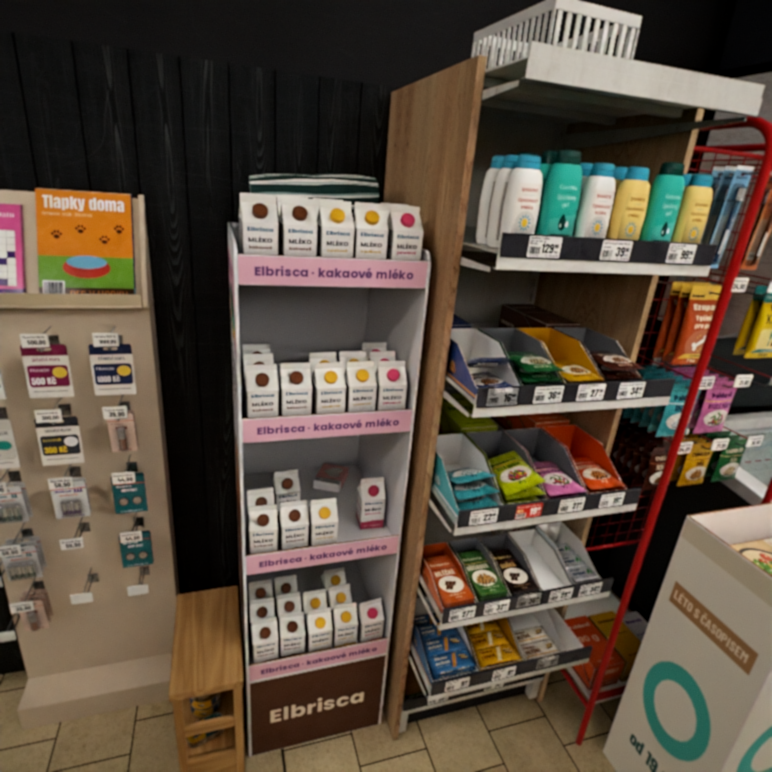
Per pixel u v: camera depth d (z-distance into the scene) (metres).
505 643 1.495
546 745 1.661
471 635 1.511
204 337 1.513
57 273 1.250
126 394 1.398
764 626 1.136
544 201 0.962
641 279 1.281
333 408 1.214
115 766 1.504
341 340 1.622
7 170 1.227
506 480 1.233
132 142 1.281
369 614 1.514
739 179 1.166
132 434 1.364
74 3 1.225
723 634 1.231
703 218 1.065
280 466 1.727
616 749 1.595
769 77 1.529
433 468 1.295
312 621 1.476
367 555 1.394
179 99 1.276
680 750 1.365
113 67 1.214
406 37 1.461
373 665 1.567
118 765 1.507
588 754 1.645
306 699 1.536
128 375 1.298
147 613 1.683
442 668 1.377
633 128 1.281
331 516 1.342
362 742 1.624
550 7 0.839
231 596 1.582
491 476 1.203
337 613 1.505
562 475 1.309
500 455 1.342
